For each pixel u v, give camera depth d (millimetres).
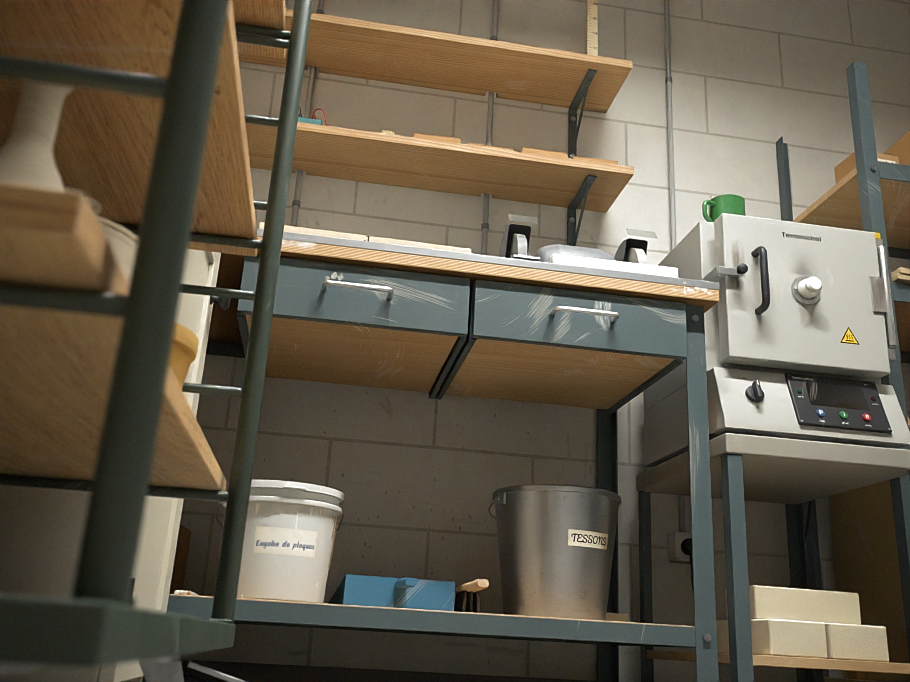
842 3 2837
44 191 377
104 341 508
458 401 2212
